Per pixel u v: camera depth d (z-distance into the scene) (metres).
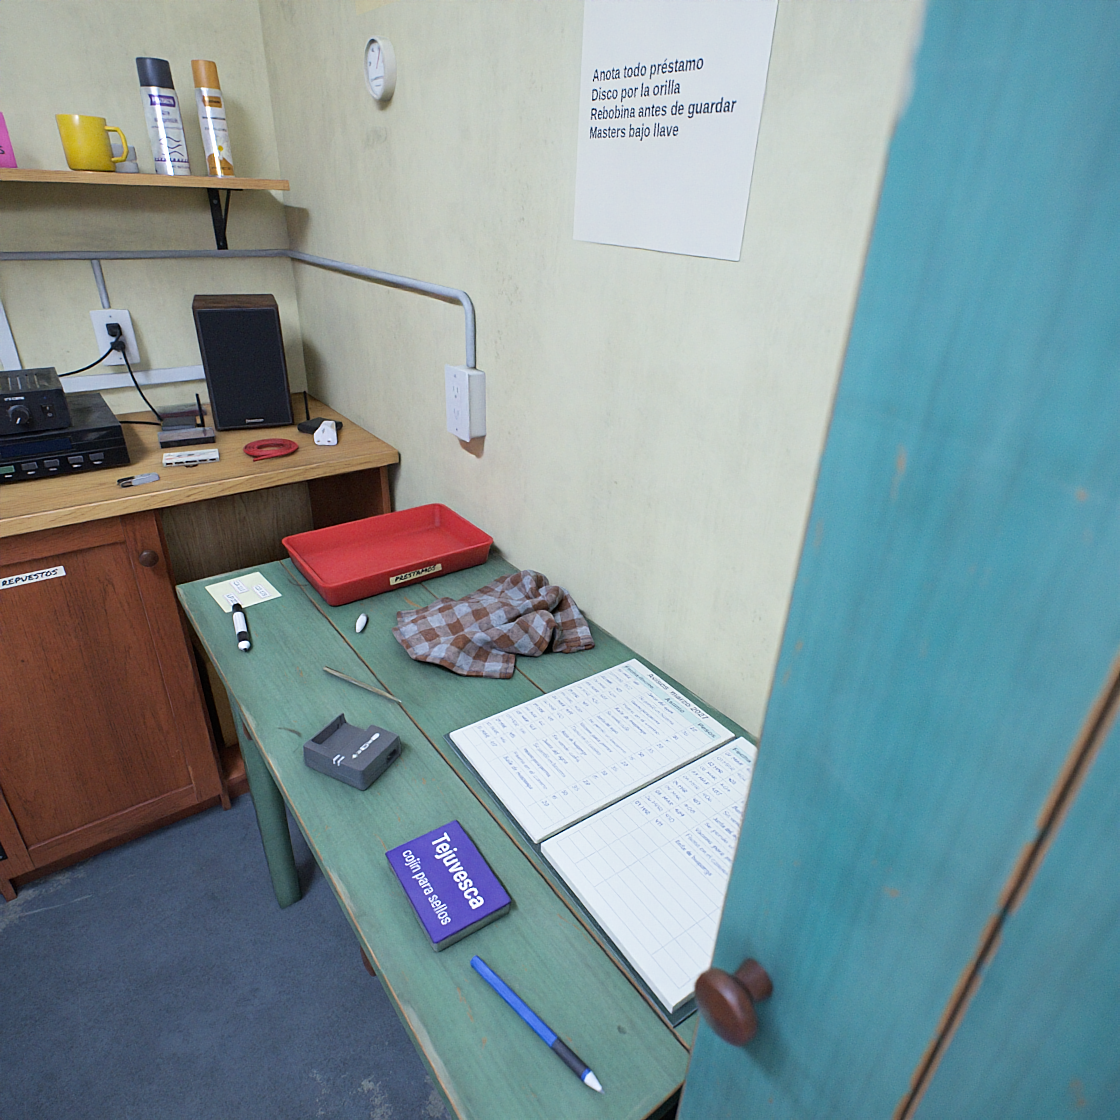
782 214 0.682
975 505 0.200
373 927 0.629
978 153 0.178
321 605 1.107
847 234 0.636
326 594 1.088
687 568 0.913
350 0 1.232
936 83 0.181
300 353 1.896
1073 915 0.207
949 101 0.180
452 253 1.174
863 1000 0.282
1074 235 0.166
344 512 1.842
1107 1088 0.212
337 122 1.391
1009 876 0.220
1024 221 0.173
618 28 0.781
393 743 0.800
